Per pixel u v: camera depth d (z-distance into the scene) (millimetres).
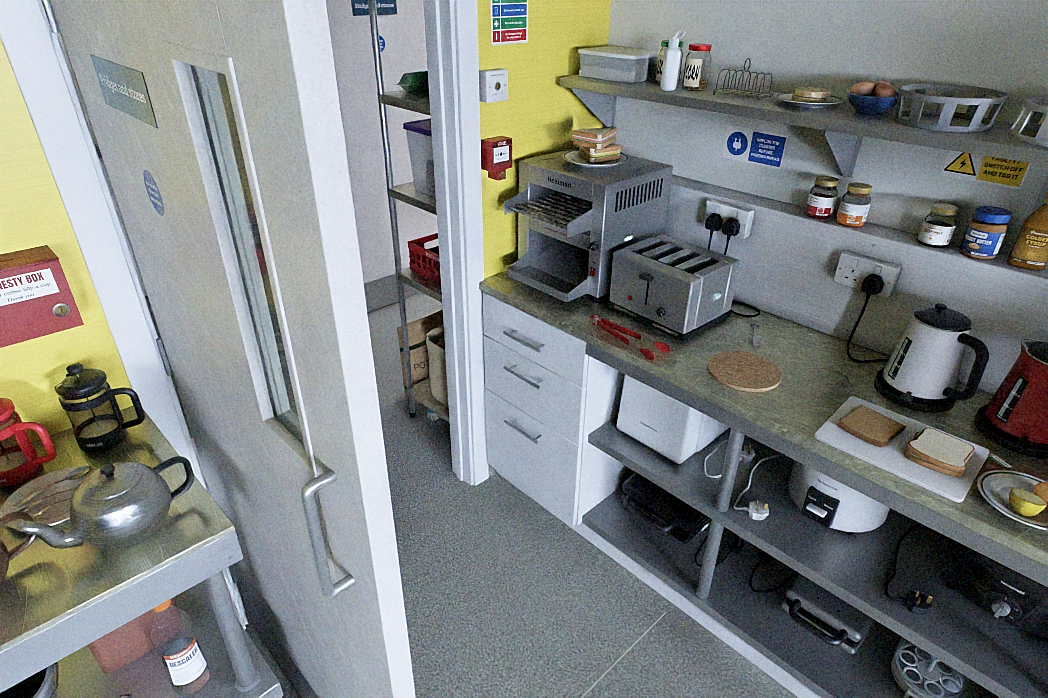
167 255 1230
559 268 2178
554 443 2217
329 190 705
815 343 1867
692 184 2117
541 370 2127
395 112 3548
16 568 1145
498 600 2160
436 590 2191
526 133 2121
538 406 2210
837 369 1747
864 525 1732
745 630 1930
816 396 1634
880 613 1563
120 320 1458
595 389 2060
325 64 651
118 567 1148
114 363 1499
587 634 2055
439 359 2723
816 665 1839
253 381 1101
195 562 1206
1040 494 1283
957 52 1548
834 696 1763
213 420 1446
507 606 2140
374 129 3498
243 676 1457
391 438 2890
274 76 667
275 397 1152
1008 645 1492
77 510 1119
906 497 1364
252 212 4620
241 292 1027
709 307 1880
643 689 1903
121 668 1517
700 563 2142
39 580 1124
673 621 2101
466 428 2494
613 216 1931
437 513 2497
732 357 1774
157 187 1116
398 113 3563
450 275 2185
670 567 2126
